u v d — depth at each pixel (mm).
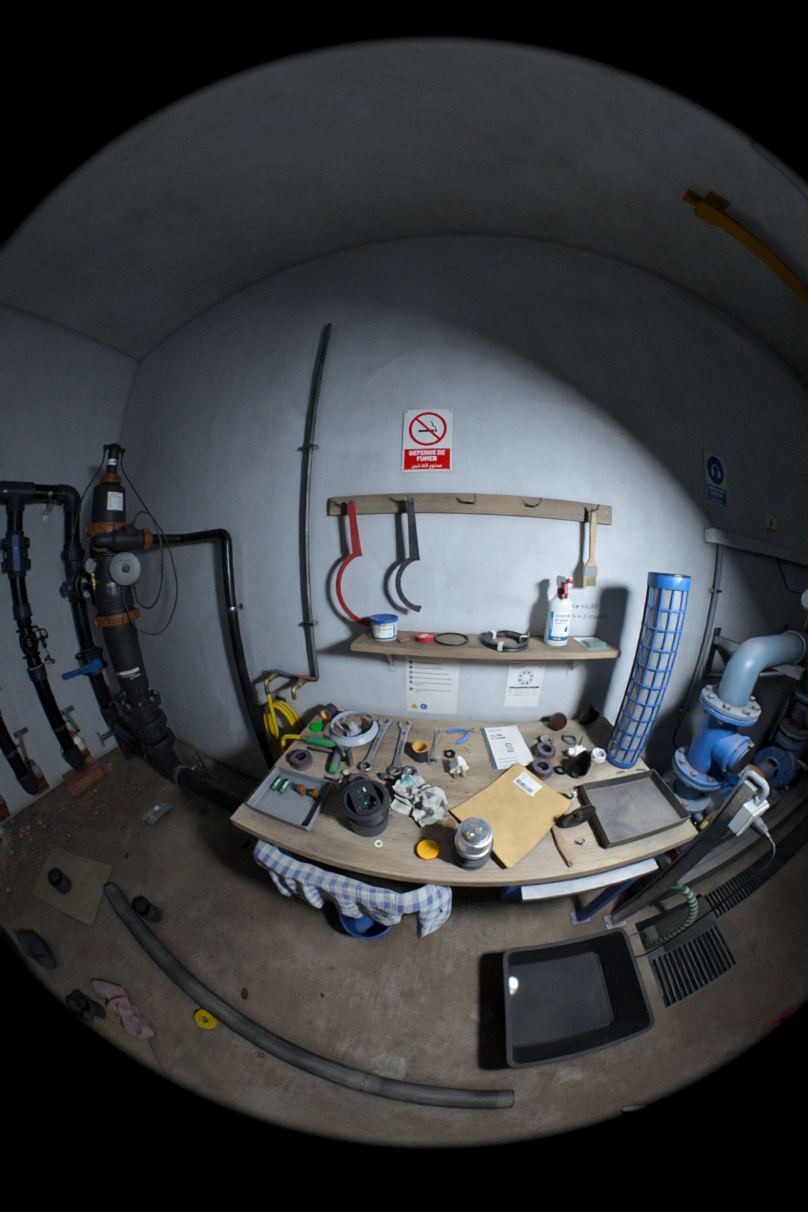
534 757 696
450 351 703
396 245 580
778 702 761
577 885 309
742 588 715
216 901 384
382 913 294
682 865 291
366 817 404
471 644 767
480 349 691
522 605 840
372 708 964
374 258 607
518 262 564
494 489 784
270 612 938
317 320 701
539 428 730
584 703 880
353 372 745
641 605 794
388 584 870
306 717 1014
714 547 712
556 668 866
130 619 621
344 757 688
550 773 593
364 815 407
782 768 391
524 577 824
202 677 1067
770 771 429
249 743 1110
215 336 726
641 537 754
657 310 520
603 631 826
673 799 384
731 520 677
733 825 211
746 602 721
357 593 886
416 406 755
